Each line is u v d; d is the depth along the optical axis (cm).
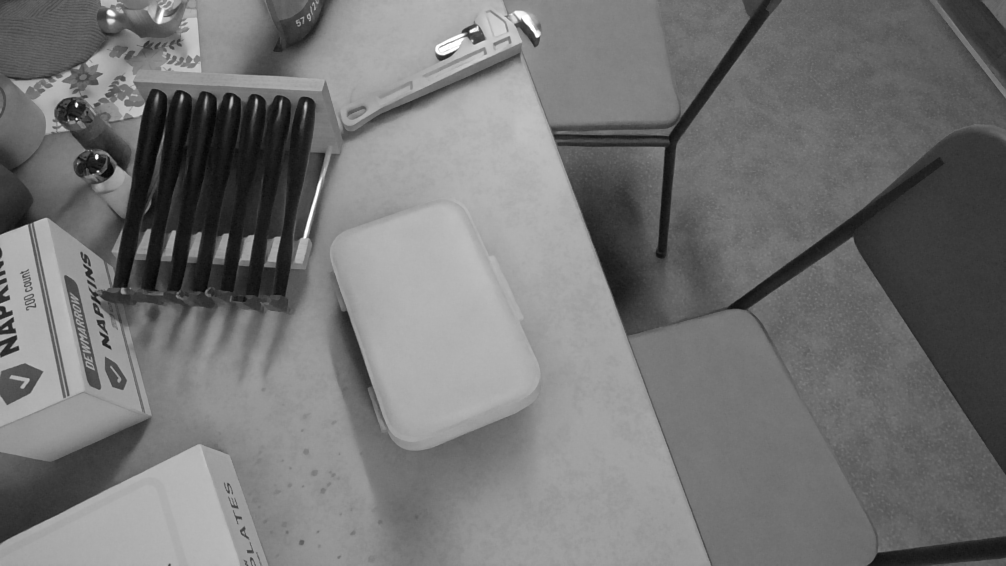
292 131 58.8
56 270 49.6
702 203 151.0
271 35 74.0
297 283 60.2
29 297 48.6
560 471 52.8
